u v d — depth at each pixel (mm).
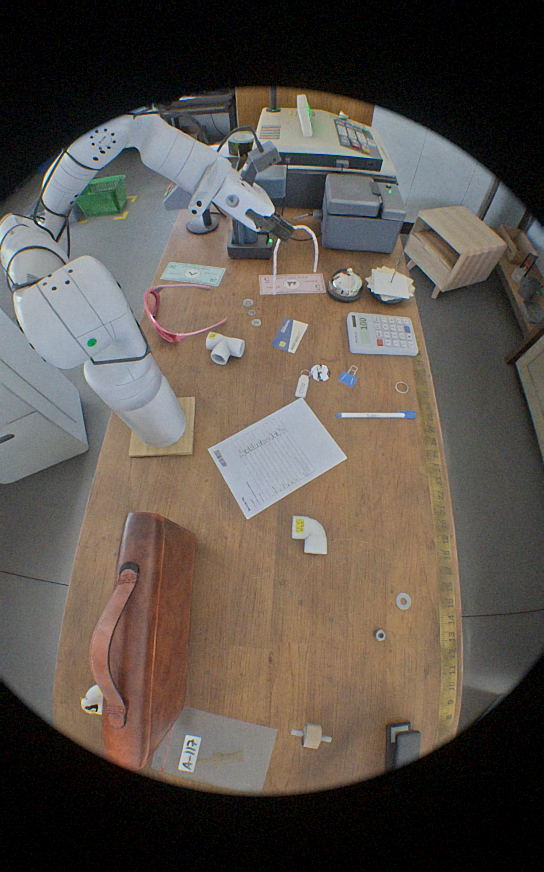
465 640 1182
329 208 665
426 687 407
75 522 1424
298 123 765
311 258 756
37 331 262
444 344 1774
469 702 1075
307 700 409
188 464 553
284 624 451
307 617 454
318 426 575
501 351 1752
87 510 525
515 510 1386
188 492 534
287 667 428
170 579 359
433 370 1703
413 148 1609
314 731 352
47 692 1126
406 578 470
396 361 628
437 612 448
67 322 271
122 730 246
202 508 522
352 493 526
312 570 480
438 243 1777
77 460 1546
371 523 506
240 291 715
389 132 1543
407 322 649
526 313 1575
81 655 435
